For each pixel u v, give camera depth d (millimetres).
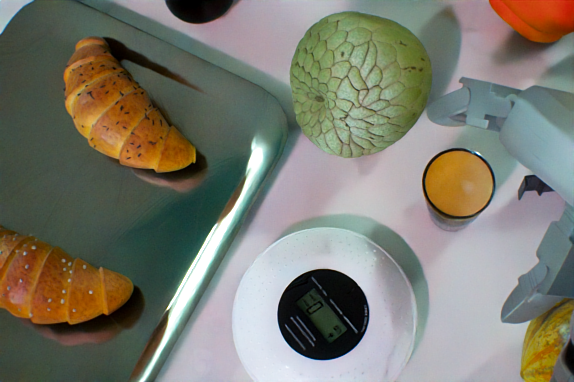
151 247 699
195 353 676
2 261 652
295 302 645
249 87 714
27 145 732
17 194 720
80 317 657
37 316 650
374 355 632
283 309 644
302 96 667
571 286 502
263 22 751
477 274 676
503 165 699
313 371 631
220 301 686
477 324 666
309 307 647
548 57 722
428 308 672
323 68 637
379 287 645
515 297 527
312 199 704
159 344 667
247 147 716
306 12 751
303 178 709
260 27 750
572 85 714
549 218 684
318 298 649
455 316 669
